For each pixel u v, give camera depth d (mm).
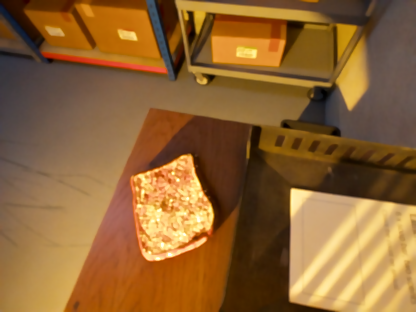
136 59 1426
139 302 293
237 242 316
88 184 1176
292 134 328
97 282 306
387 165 340
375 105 799
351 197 334
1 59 1639
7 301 959
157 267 310
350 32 1168
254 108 1337
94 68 1551
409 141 598
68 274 993
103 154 1250
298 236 314
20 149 1291
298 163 363
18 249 1050
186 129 407
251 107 1341
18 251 1046
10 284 987
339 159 354
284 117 1299
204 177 365
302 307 279
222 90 1409
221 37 1163
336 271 293
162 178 341
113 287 302
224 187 356
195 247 319
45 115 1391
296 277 292
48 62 1579
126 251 321
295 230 318
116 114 1368
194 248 319
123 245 325
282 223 324
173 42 1479
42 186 1183
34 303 950
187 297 293
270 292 288
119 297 297
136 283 303
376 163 342
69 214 1111
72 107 1408
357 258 298
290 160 366
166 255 298
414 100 606
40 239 1065
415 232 309
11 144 1309
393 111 689
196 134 401
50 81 1517
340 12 913
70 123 1355
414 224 313
